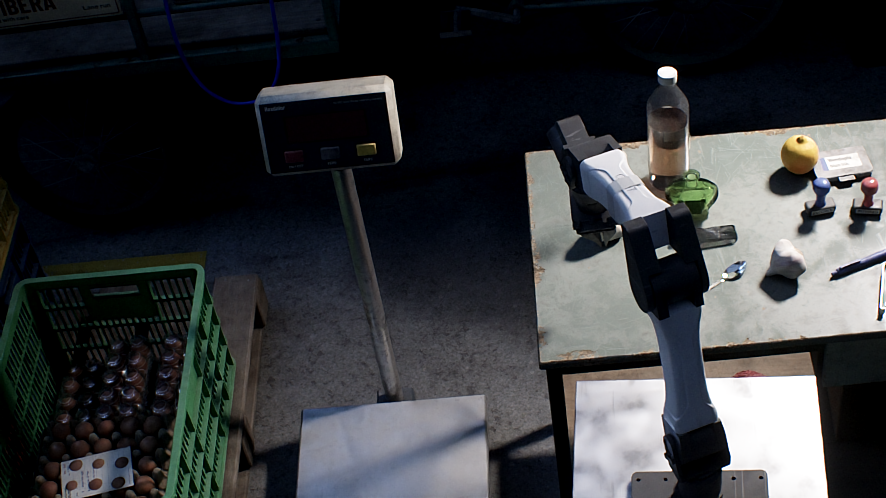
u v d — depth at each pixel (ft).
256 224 12.329
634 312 7.757
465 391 10.802
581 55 13.423
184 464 9.036
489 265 11.680
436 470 9.914
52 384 10.735
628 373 9.790
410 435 10.151
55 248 12.412
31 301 10.181
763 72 12.967
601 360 7.573
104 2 10.567
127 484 9.264
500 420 10.574
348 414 10.346
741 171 8.418
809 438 7.150
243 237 12.235
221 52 10.930
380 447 10.107
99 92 11.411
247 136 13.158
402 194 12.380
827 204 8.068
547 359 7.599
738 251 7.978
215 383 10.124
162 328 11.014
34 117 13.744
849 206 8.120
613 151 6.799
